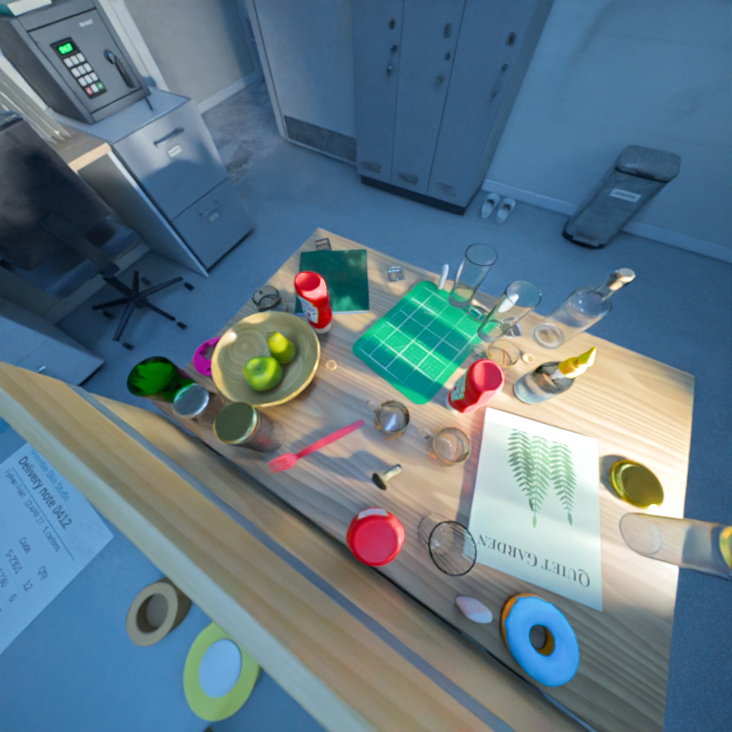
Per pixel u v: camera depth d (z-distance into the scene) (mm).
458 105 1345
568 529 419
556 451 470
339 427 508
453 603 390
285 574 262
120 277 1713
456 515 438
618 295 1517
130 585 283
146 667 255
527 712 297
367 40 1325
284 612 209
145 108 1163
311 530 439
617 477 445
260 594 212
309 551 352
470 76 1239
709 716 819
